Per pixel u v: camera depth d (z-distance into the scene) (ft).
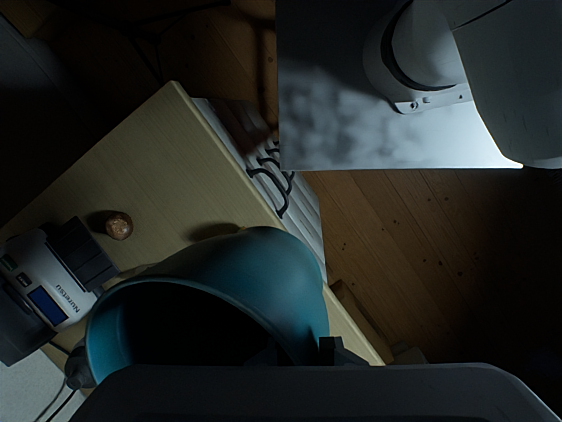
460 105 1.861
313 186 4.842
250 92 4.565
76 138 4.124
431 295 5.144
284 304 0.724
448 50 1.094
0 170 2.957
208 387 0.525
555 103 0.706
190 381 0.541
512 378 0.513
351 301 4.858
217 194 1.960
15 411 2.158
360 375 0.539
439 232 4.864
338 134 1.964
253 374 0.554
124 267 2.147
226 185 1.940
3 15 4.237
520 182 4.567
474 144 1.911
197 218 2.012
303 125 1.967
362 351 2.163
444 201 4.736
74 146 4.010
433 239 4.900
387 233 4.937
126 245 2.103
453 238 4.870
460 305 5.148
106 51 4.574
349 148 1.980
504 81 0.748
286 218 2.380
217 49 4.451
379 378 0.529
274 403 0.485
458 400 0.470
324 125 1.957
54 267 1.930
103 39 4.533
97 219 2.072
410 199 4.771
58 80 4.364
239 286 0.693
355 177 4.754
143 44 4.510
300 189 3.632
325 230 5.008
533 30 0.677
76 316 1.895
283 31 1.839
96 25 4.490
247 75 4.509
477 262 4.936
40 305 1.870
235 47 4.425
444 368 0.542
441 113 1.882
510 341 5.245
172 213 2.017
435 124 1.901
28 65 4.104
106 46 4.556
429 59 1.136
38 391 2.279
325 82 1.893
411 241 4.938
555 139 0.743
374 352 2.209
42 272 1.846
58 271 1.940
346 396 0.493
